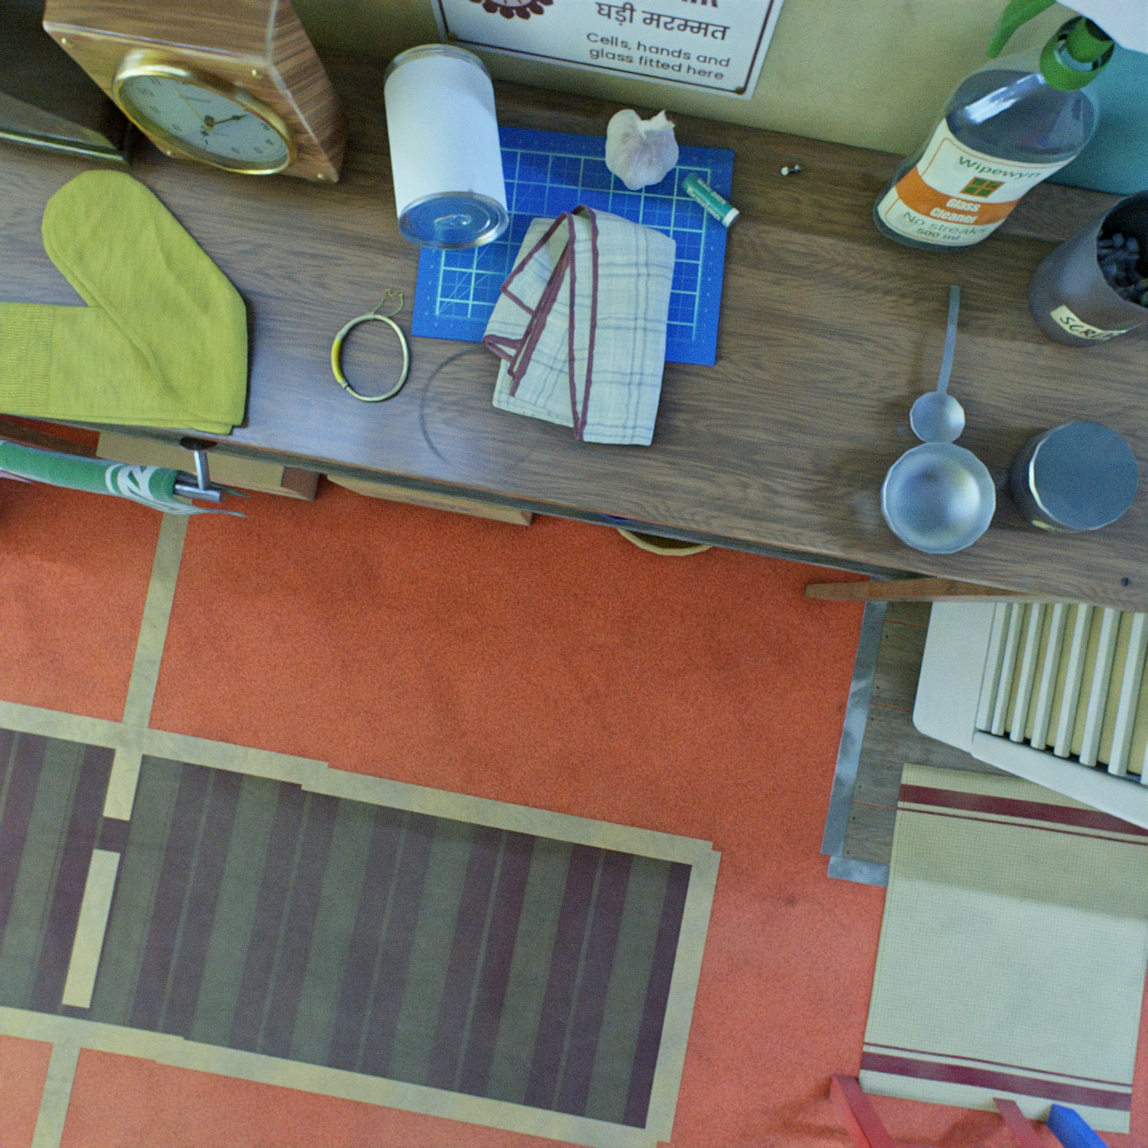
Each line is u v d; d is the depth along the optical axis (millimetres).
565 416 607
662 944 1430
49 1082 1418
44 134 599
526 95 627
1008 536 616
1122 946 1430
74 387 613
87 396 613
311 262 622
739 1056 1424
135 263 617
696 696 1447
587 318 600
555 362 606
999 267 624
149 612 1448
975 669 1184
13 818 1435
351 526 1456
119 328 613
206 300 615
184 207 623
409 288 622
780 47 538
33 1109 1417
